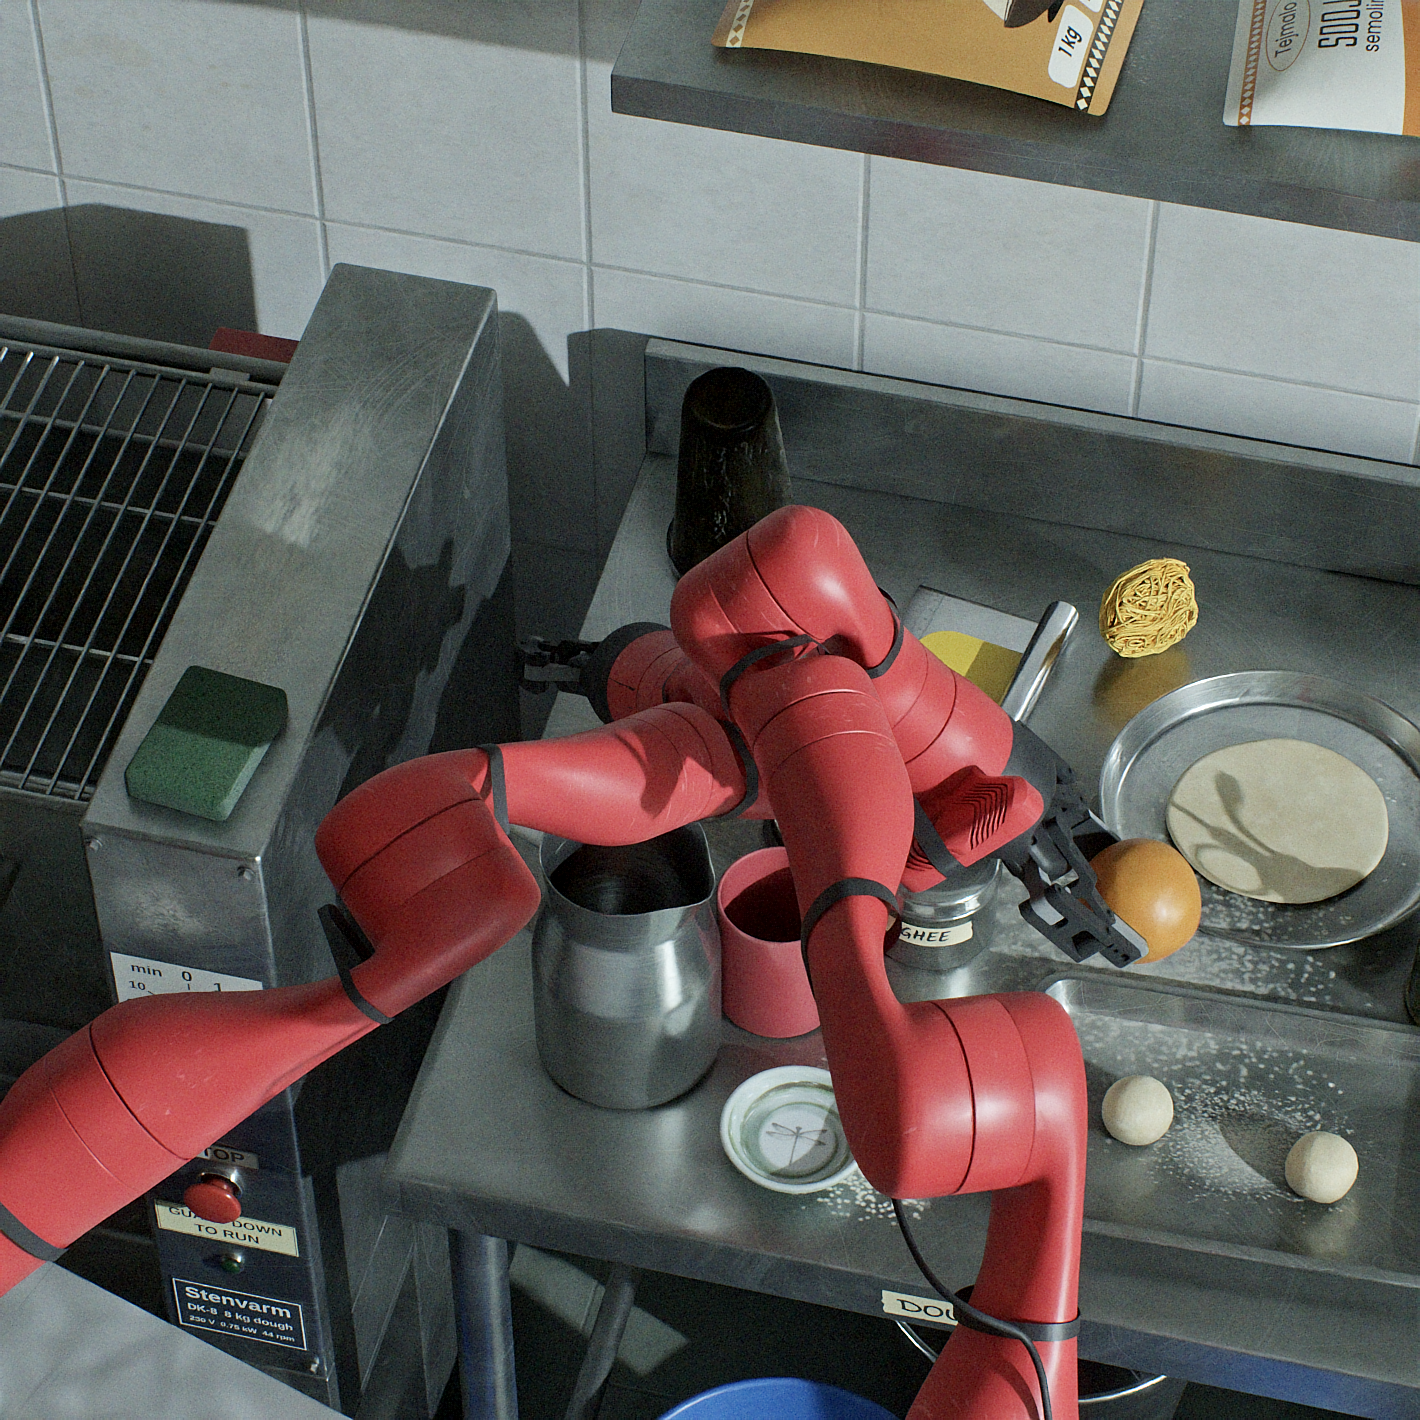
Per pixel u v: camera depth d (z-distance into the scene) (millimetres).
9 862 2705
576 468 3114
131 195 3016
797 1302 3557
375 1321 3036
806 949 2013
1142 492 2936
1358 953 2719
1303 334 2842
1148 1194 2589
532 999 2692
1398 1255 2559
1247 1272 2551
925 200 2835
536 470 3126
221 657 2601
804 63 2453
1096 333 2887
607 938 2516
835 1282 2565
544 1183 2595
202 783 2507
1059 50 2418
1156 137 2408
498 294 3000
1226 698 2860
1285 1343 2517
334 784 2634
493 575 2975
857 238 2876
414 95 2878
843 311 2930
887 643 2144
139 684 3042
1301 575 2947
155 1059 2182
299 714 2569
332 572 2650
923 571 2949
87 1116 2185
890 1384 3502
